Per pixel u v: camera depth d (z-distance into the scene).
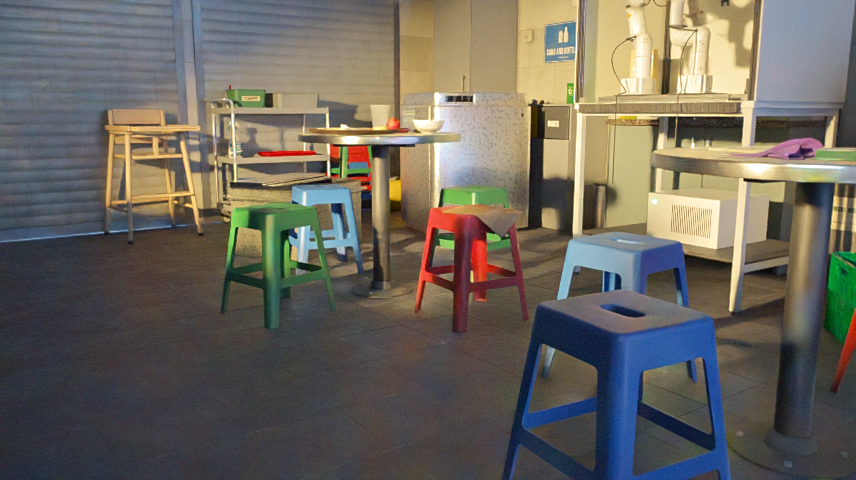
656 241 2.191
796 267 1.697
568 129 4.959
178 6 5.091
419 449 1.799
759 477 1.662
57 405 2.068
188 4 5.137
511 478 1.591
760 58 2.766
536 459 1.748
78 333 2.740
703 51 3.029
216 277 3.667
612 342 1.278
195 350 2.545
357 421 1.962
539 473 1.680
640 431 1.903
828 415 2.002
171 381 2.253
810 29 2.935
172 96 5.159
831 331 2.740
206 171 5.379
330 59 5.832
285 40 5.588
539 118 5.176
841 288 2.651
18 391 2.172
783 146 1.652
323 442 1.837
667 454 1.774
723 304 3.157
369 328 2.805
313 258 4.143
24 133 4.659
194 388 2.196
